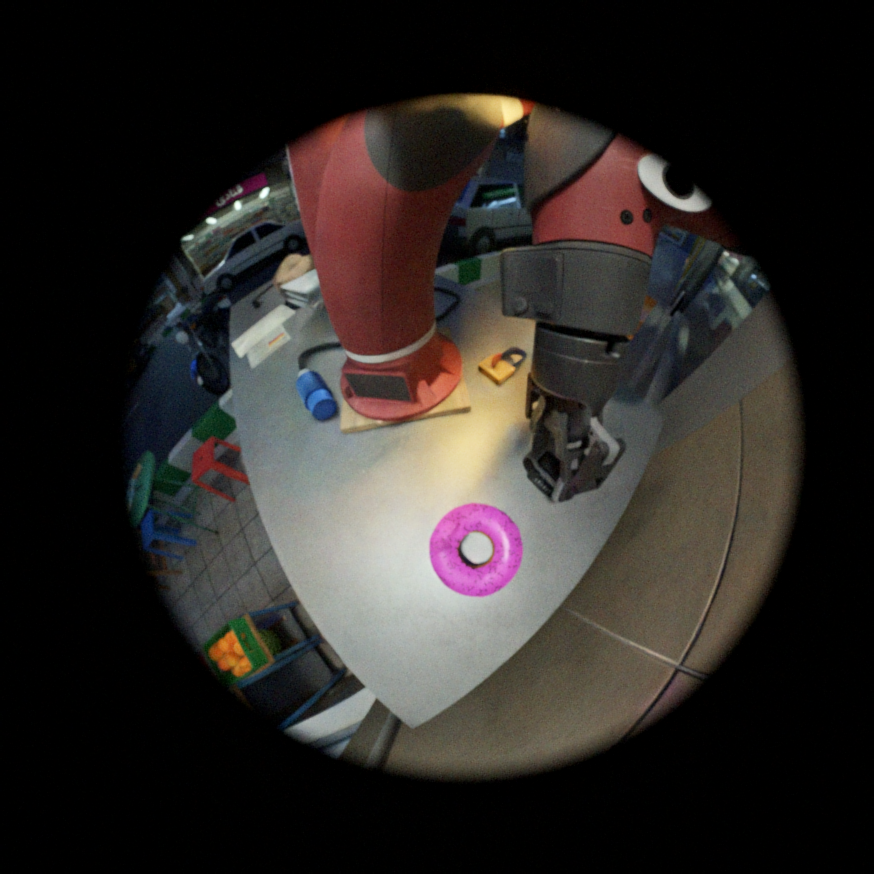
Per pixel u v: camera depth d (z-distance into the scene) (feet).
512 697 0.559
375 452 0.966
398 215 0.346
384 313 0.603
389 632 0.631
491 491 0.894
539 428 0.802
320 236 0.382
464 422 1.041
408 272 0.512
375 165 0.234
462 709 0.635
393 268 0.474
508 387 1.142
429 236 0.447
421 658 0.589
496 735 0.392
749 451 0.460
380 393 0.947
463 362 1.222
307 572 0.711
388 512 0.847
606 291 0.301
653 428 1.046
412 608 0.681
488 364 1.142
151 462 1.961
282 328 1.478
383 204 0.312
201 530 3.515
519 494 0.888
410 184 0.287
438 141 0.214
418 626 0.649
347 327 0.641
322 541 0.777
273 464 0.923
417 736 0.540
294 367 1.236
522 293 0.420
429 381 1.016
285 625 2.643
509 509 0.860
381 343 0.715
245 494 4.124
